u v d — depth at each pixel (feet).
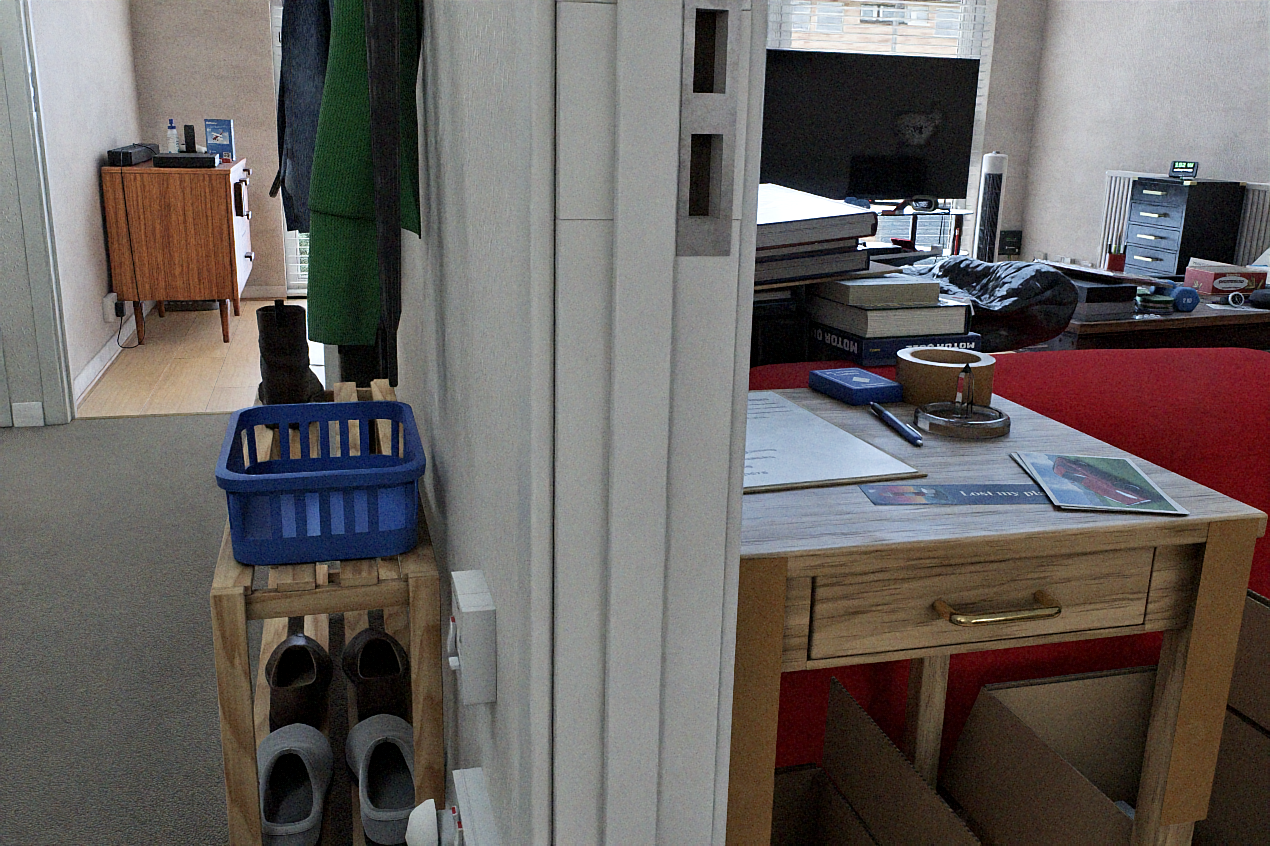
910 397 4.069
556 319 2.037
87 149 13.374
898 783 3.822
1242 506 3.083
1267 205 15.639
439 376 4.447
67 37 12.618
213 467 10.064
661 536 2.139
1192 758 3.193
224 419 11.569
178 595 7.472
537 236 1.995
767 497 3.056
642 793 2.279
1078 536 2.889
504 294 2.662
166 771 5.527
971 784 4.603
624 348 2.022
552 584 2.184
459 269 3.573
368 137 4.431
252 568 4.155
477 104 2.969
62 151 12.101
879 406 3.891
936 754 4.729
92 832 5.060
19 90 10.382
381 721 5.062
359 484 4.132
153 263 14.274
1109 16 19.017
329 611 4.114
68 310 12.014
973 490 3.152
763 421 3.751
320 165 4.435
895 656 2.915
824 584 2.795
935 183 18.930
